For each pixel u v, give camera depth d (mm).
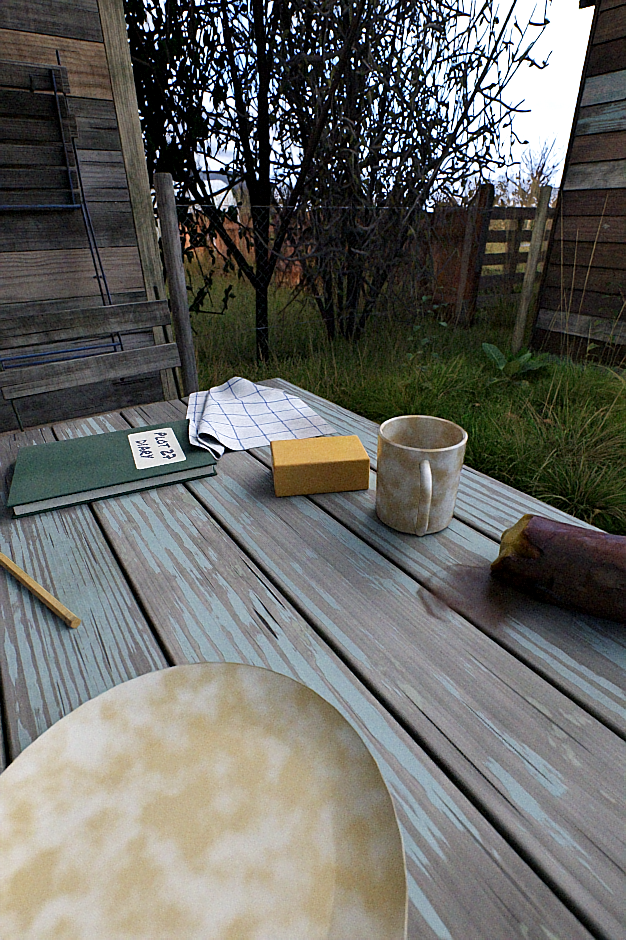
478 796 245
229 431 649
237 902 204
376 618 355
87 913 201
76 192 1472
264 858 218
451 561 413
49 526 465
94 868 215
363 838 219
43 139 1341
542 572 352
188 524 466
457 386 2833
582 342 2999
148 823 232
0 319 968
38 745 254
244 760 259
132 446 584
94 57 1394
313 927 195
